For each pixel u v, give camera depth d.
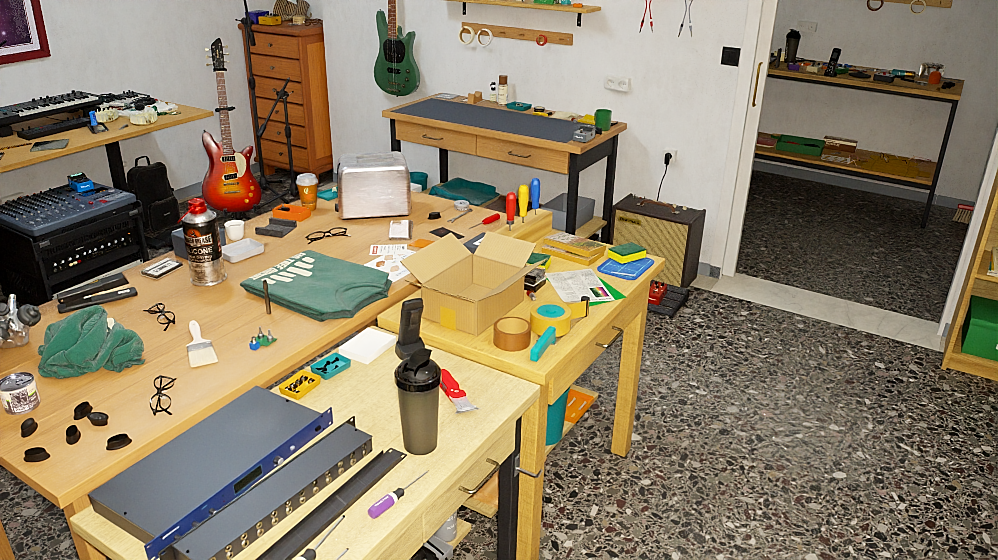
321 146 5.190
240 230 2.444
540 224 2.542
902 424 2.916
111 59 4.334
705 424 2.906
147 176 4.349
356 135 5.066
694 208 3.986
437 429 1.585
